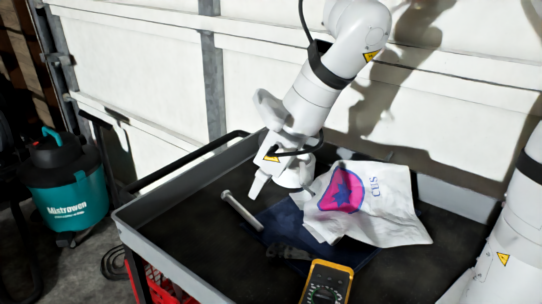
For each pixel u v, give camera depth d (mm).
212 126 1267
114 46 1511
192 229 662
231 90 1172
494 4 643
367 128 916
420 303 525
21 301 1427
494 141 739
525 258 387
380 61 790
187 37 1153
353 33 425
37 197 1578
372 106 881
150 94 1490
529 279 393
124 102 1660
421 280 562
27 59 2514
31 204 2033
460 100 747
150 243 549
